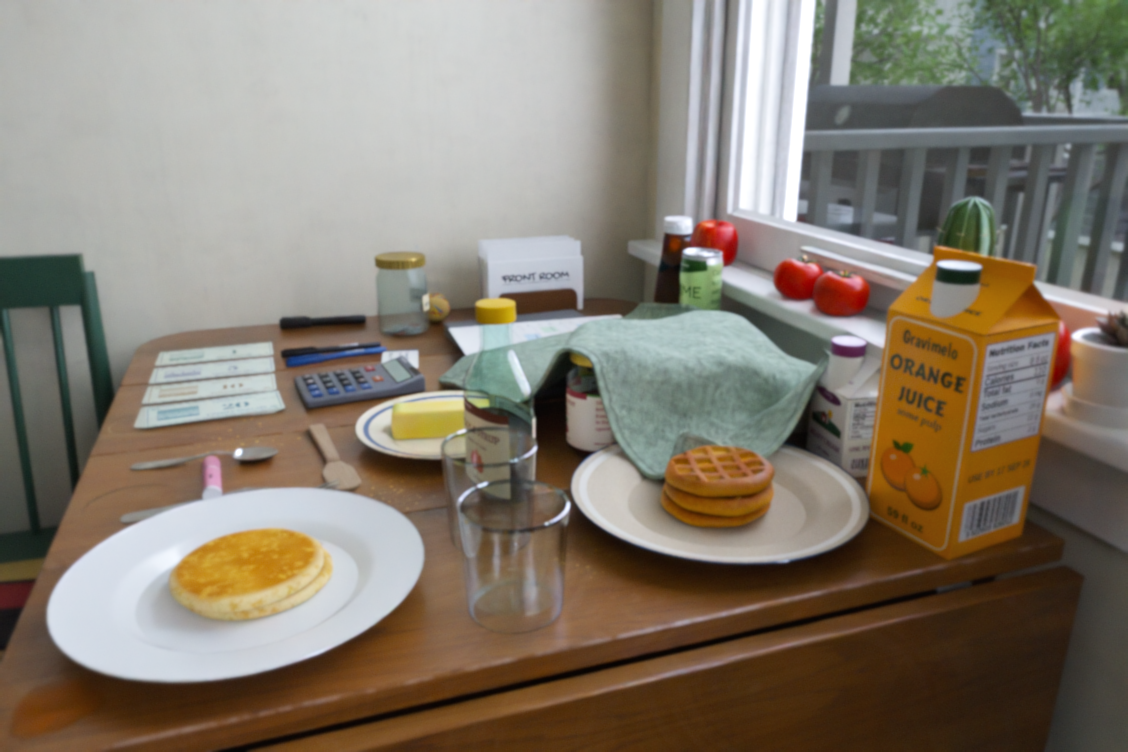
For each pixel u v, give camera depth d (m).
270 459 0.911
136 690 0.563
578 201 1.568
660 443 0.882
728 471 0.786
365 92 1.392
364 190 1.439
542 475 0.873
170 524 0.733
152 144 1.315
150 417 1.013
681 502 0.761
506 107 1.474
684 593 0.670
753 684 0.644
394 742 0.553
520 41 1.448
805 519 0.772
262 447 0.921
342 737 0.554
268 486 0.849
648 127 1.569
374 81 1.392
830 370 0.863
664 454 0.875
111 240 1.337
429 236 1.498
